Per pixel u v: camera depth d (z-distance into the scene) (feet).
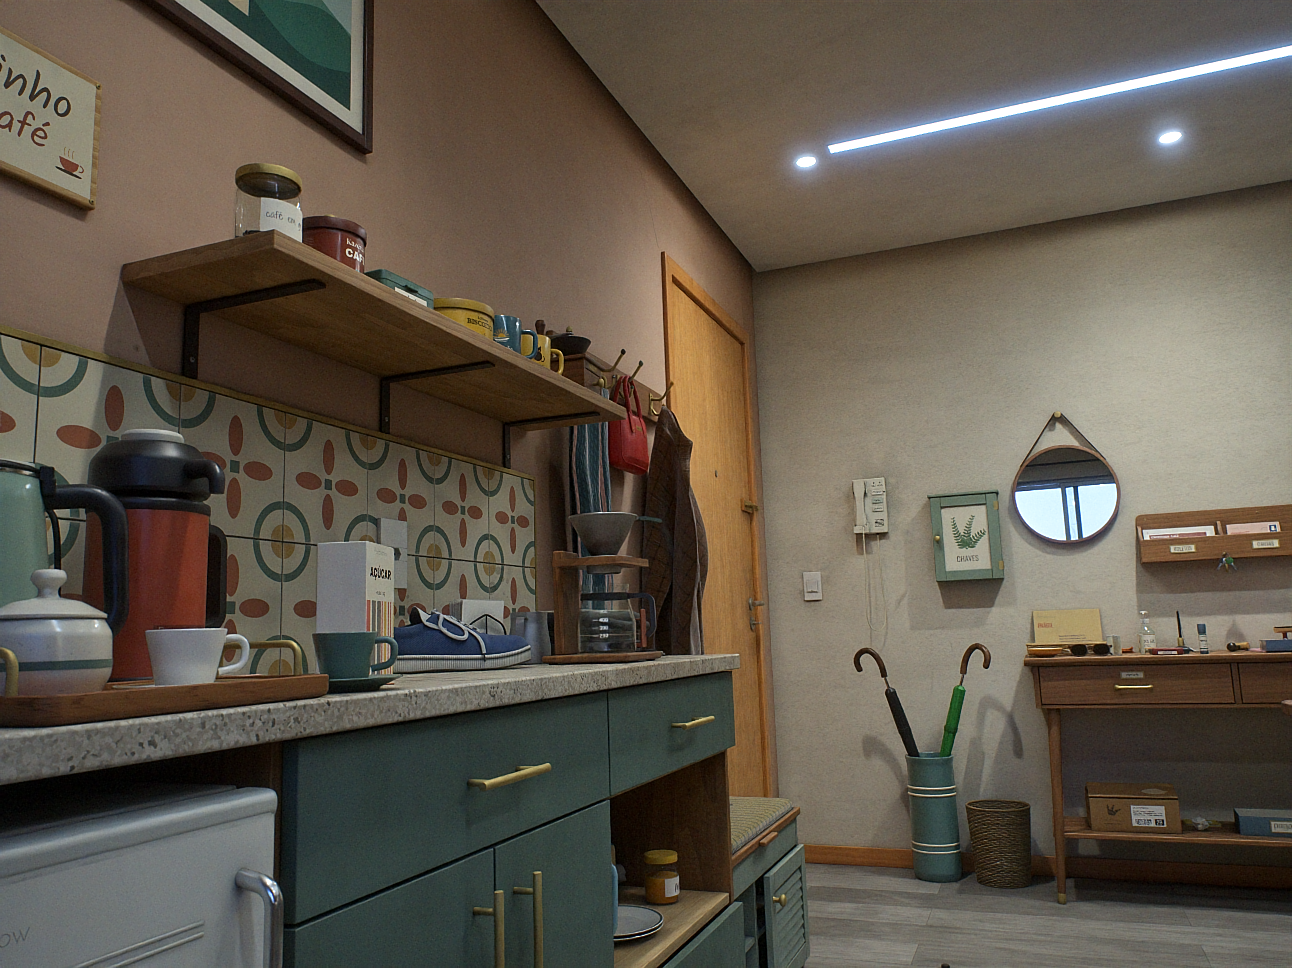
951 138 10.315
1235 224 11.846
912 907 10.561
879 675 12.729
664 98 9.352
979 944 9.269
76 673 2.235
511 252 7.334
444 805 3.316
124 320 4.086
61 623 2.237
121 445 3.362
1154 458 11.847
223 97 4.725
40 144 3.750
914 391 13.034
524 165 7.663
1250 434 11.498
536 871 3.674
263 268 3.989
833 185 11.315
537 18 8.126
